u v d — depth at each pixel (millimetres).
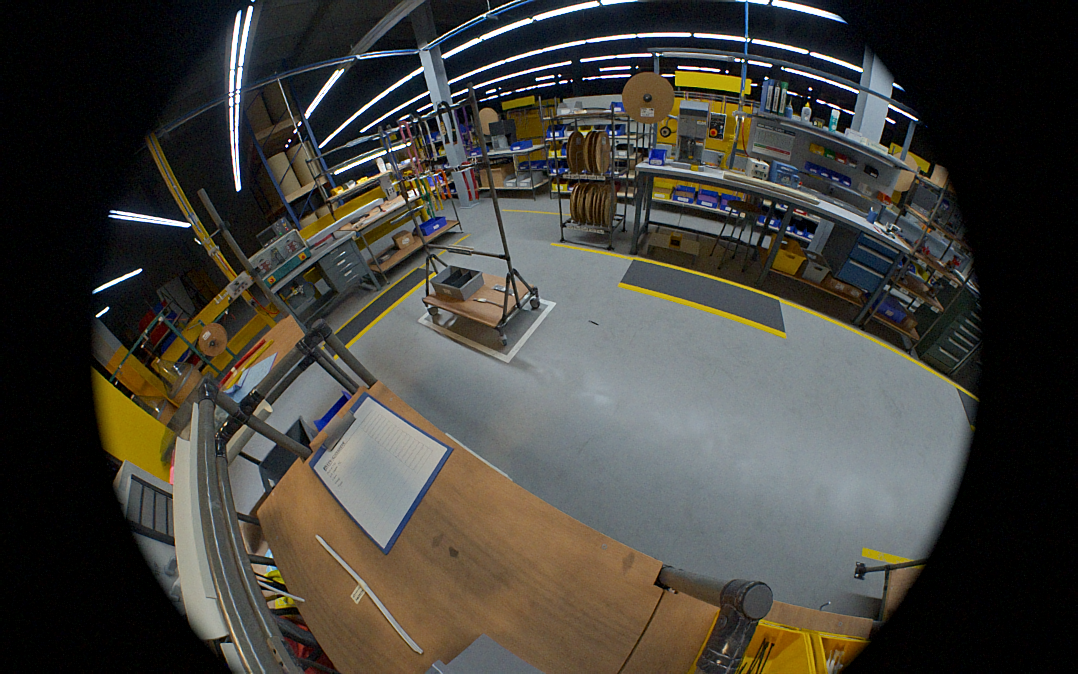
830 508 728
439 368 1820
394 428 479
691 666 157
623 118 3902
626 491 1104
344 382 786
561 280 2359
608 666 184
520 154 3620
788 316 1654
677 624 206
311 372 2018
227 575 76
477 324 2095
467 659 162
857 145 817
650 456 1198
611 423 1360
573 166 2294
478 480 396
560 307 2091
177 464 147
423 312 2341
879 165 793
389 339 2146
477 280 2008
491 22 5606
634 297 2055
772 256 1691
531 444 1346
